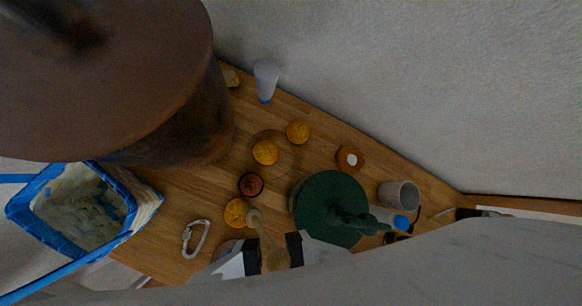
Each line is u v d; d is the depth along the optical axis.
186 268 0.288
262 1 0.207
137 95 0.088
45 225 0.169
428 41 0.168
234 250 0.066
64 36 0.072
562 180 0.252
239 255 0.062
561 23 0.113
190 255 0.283
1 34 0.067
